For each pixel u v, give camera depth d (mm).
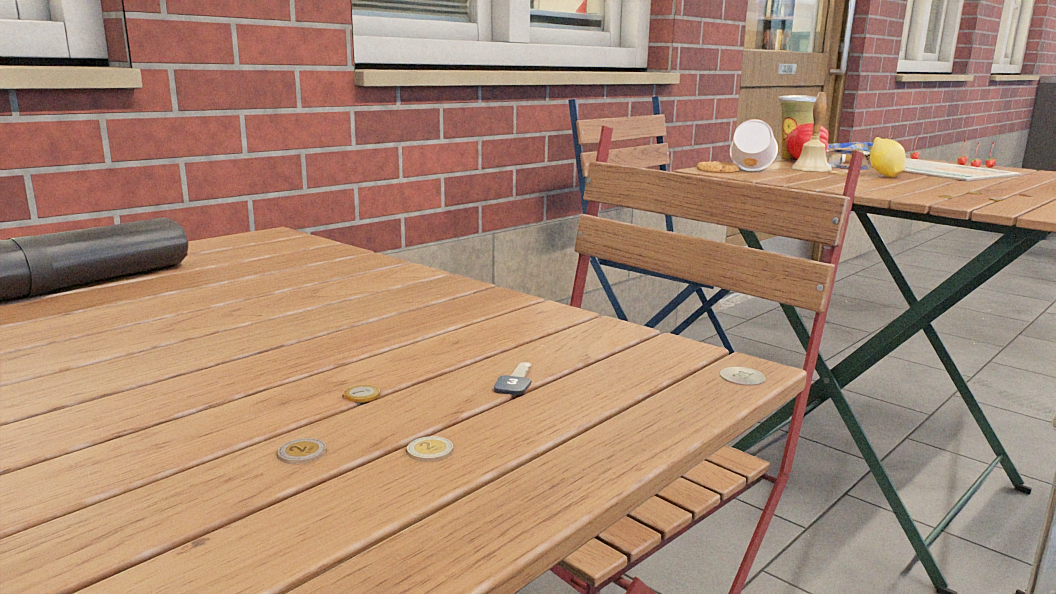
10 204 1276
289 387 522
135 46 1360
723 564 1557
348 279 774
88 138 1338
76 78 1274
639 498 419
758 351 2714
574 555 809
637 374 560
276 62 1552
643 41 2545
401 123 1804
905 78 3964
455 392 521
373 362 568
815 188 1424
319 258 849
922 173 1643
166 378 535
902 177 1596
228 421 472
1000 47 5572
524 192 2156
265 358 570
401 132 1810
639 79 2363
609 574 792
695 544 1619
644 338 636
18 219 1289
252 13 1496
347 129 1704
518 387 524
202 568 338
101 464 420
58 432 453
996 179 1603
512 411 496
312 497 394
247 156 1551
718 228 2979
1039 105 6182
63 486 398
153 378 531
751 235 1608
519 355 589
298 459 426
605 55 2421
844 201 931
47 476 407
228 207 1546
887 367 2601
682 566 1547
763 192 1002
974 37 4744
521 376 544
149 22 1368
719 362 586
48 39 1344
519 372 551
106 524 368
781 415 1660
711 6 2621
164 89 1410
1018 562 1589
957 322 3081
